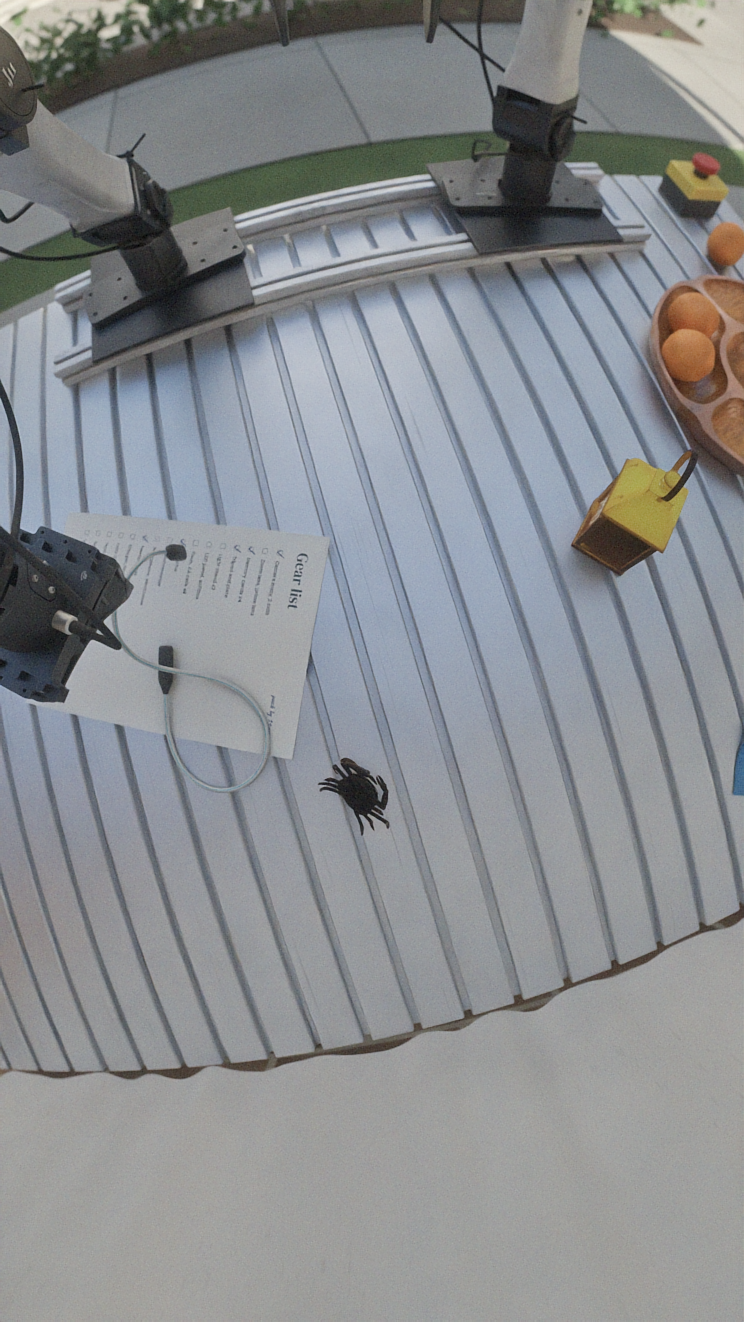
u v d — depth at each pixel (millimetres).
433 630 444
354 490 464
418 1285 149
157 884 421
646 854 411
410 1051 376
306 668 442
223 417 480
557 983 397
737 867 409
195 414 483
